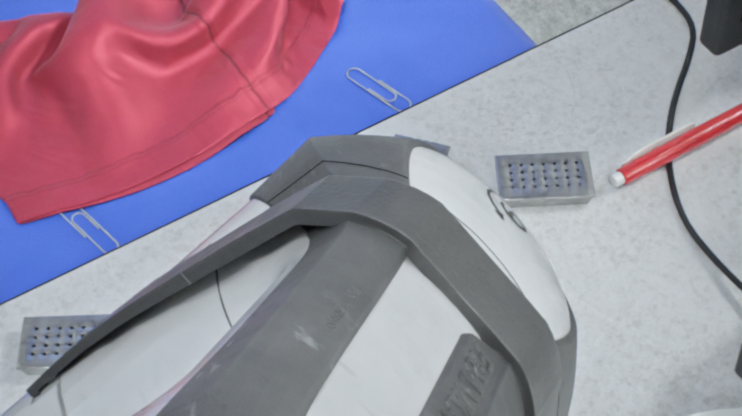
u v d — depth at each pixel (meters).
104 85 1.015
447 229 0.380
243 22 1.051
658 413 0.813
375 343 0.326
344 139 0.423
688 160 0.911
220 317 0.403
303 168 0.412
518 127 0.929
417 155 0.422
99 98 1.013
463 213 0.405
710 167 0.908
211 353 0.316
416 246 0.369
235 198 0.903
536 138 0.924
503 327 0.374
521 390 0.373
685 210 0.890
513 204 0.890
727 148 0.916
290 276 0.346
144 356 0.411
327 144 0.419
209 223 0.892
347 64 1.051
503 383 0.362
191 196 0.989
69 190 0.989
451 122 0.933
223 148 1.011
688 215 0.888
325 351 0.303
